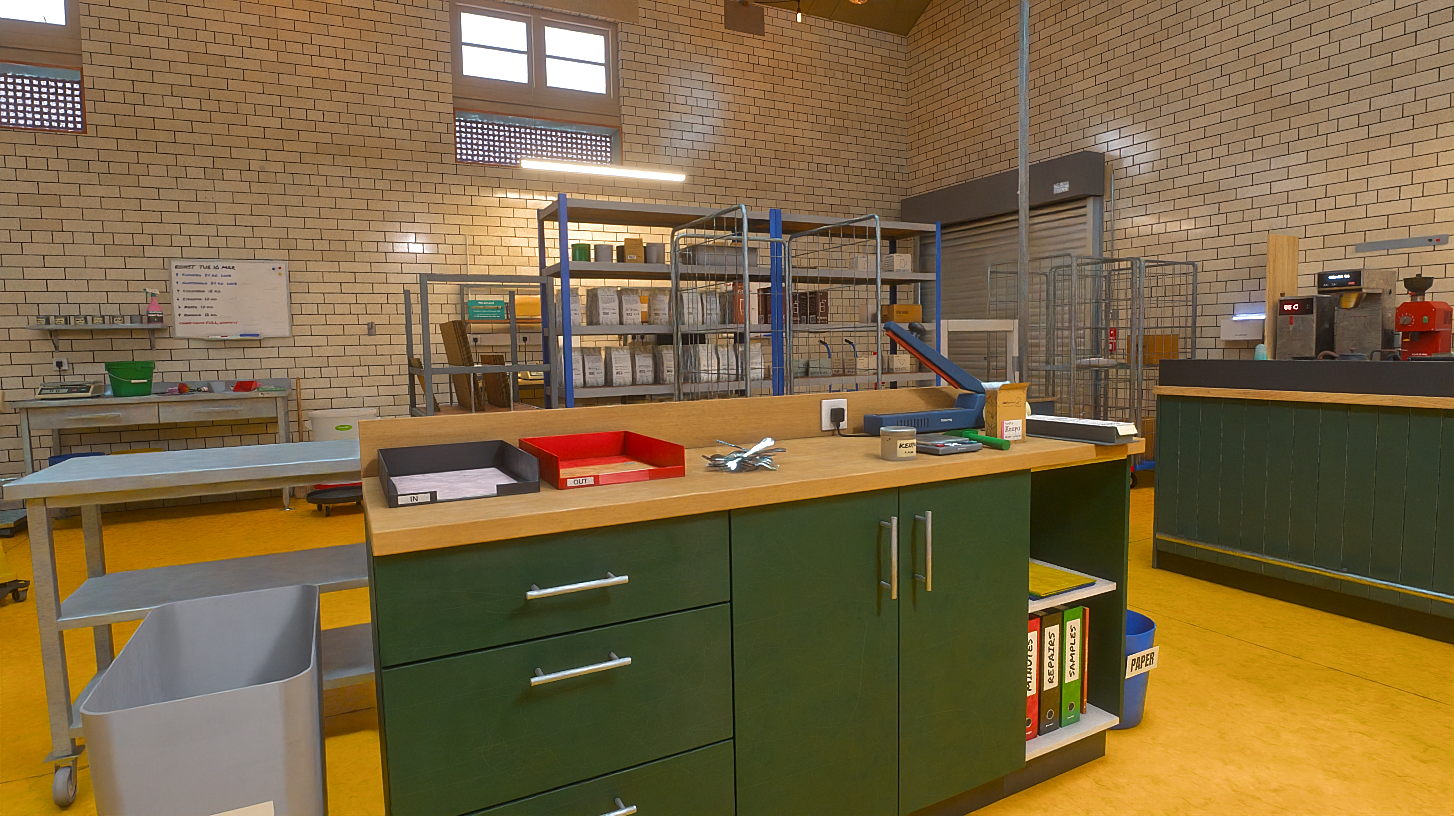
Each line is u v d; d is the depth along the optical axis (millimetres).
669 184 7529
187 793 1001
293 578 2218
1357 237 4984
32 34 5257
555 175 6999
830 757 1521
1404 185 4735
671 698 1346
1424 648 2666
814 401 2065
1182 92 5976
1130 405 5485
